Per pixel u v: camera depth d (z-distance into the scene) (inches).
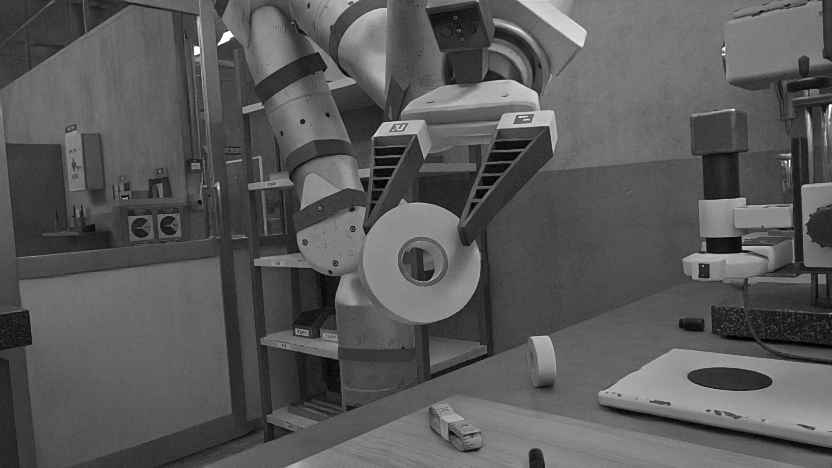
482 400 32.15
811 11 53.11
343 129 36.63
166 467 104.31
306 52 36.39
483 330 93.71
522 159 16.46
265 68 35.80
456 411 30.74
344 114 114.01
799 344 38.92
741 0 67.63
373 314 36.96
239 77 107.88
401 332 37.70
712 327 41.71
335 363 121.88
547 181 86.08
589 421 28.32
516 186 16.53
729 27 57.64
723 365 32.38
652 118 75.39
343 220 34.06
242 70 108.29
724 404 26.69
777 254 40.41
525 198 88.76
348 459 25.75
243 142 108.65
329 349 97.76
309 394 128.70
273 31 35.75
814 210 25.98
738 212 28.16
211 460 106.10
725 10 68.81
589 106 80.88
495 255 93.21
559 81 83.55
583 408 30.07
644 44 75.30
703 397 27.75
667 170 74.66
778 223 27.08
